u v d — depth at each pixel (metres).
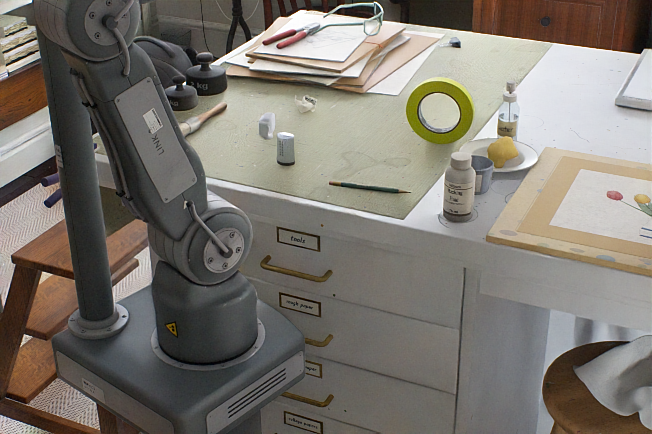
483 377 1.800
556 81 2.140
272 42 2.258
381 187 1.687
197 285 1.365
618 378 1.709
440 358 1.709
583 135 1.889
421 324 1.694
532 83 2.131
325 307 1.770
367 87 2.103
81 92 1.206
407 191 1.679
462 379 1.709
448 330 1.675
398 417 1.809
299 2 4.760
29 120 3.905
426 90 1.817
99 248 1.428
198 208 1.320
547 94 2.075
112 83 1.177
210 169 1.773
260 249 1.776
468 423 1.761
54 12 1.114
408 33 2.417
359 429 1.864
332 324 1.780
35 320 2.255
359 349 1.778
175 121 1.255
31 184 3.807
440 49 2.328
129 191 1.281
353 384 1.821
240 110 2.013
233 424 1.400
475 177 1.652
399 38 2.347
